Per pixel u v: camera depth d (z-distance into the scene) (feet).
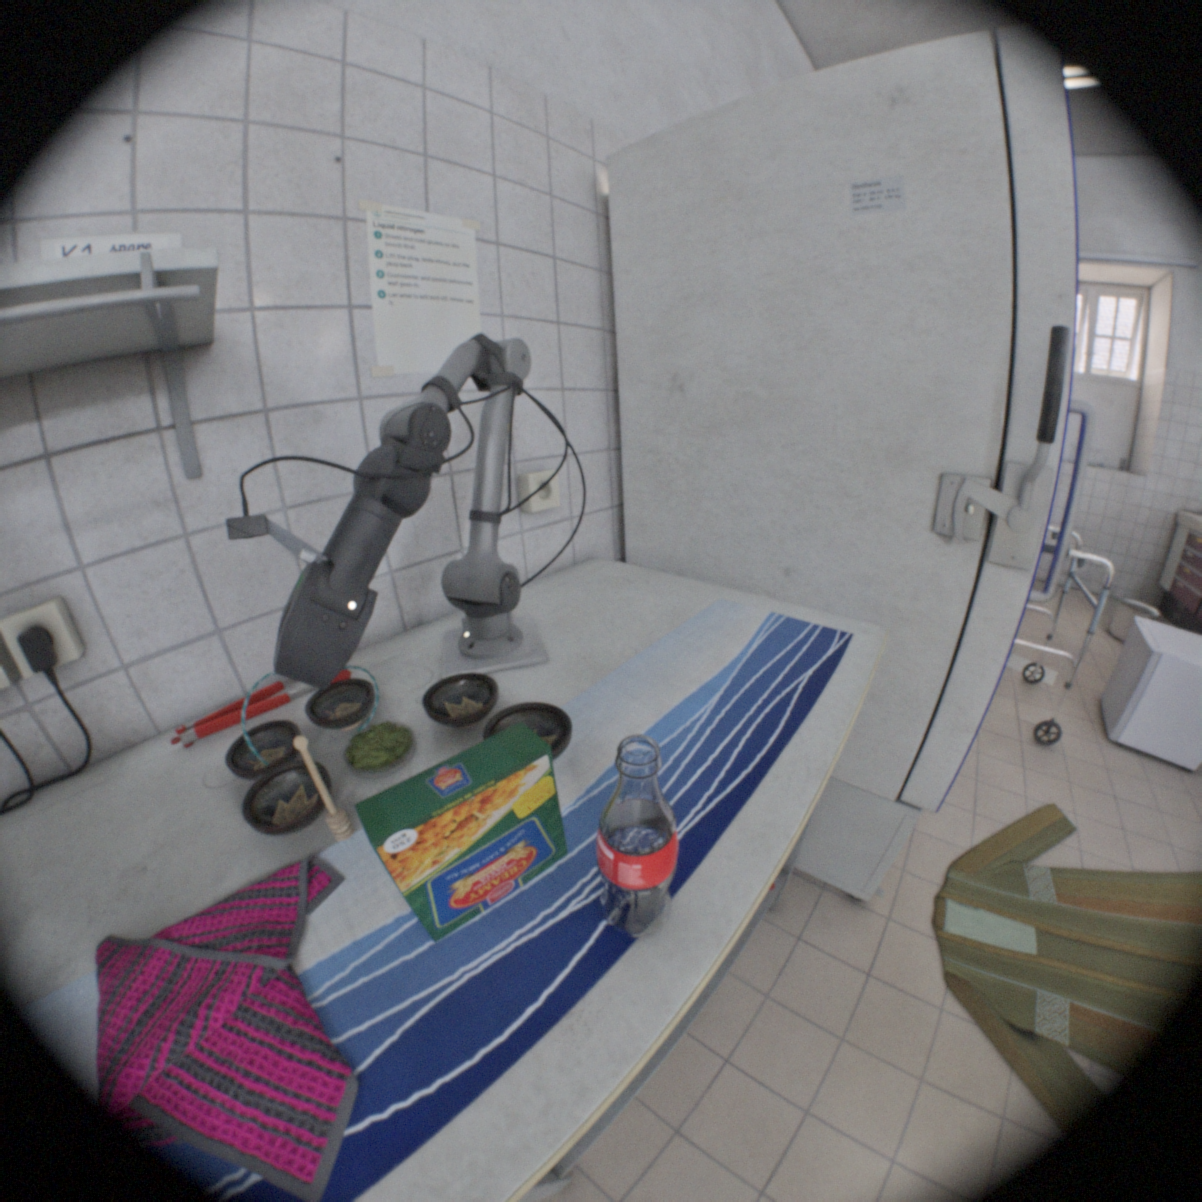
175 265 0.710
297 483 1.828
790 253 1.924
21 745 0.991
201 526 1.529
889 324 1.748
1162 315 5.356
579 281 2.764
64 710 1.144
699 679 1.850
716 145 1.876
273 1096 0.426
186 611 1.542
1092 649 6.150
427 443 1.491
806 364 2.128
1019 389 1.436
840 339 1.949
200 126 0.932
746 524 2.753
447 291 2.103
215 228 1.180
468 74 1.635
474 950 0.818
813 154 1.587
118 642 1.318
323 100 1.228
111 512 1.217
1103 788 3.392
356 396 1.932
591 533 3.517
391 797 0.768
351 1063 0.545
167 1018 0.470
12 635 0.902
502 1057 0.596
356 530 1.361
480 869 0.865
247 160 1.143
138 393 1.188
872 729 2.527
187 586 1.528
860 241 1.661
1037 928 2.344
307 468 1.846
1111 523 7.749
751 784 1.269
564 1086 0.550
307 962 0.734
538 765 0.904
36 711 1.046
